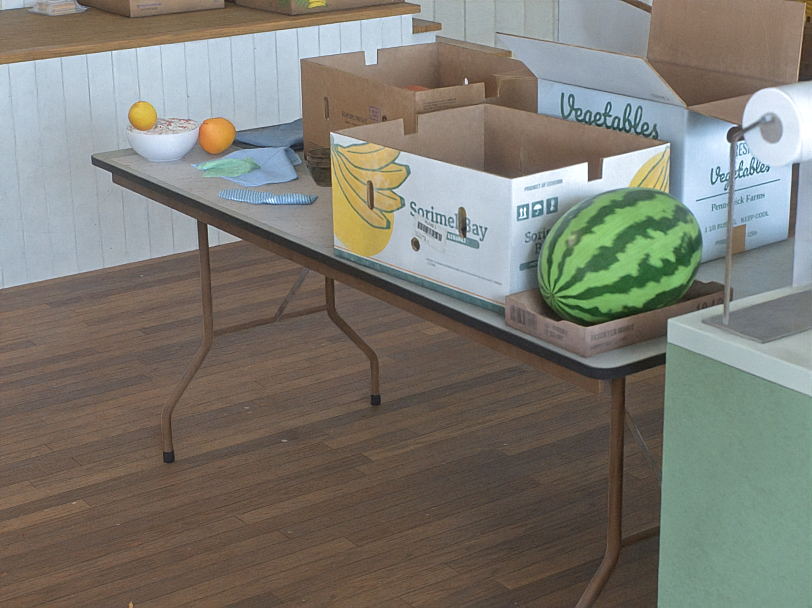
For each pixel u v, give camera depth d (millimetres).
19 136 5237
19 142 5242
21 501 3790
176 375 4550
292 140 3855
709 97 3176
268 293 5234
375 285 2933
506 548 3521
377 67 3819
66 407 4339
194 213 3556
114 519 3691
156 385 4480
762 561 2250
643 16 8211
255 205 3403
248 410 4295
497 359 4623
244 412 4282
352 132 3005
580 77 2983
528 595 3322
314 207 3379
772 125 2150
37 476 3922
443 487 3820
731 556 2300
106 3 5951
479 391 4393
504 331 2638
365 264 2978
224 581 3403
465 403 4313
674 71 3234
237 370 4578
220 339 4826
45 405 4355
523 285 2692
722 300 2653
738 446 2244
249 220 3296
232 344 4783
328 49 5829
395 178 2848
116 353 4728
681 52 3210
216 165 3688
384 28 5946
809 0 8262
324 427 4176
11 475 3930
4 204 5266
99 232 5491
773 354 2167
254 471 3926
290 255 3244
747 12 3071
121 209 5513
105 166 3802
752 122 2178
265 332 4878
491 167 3217
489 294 2720
